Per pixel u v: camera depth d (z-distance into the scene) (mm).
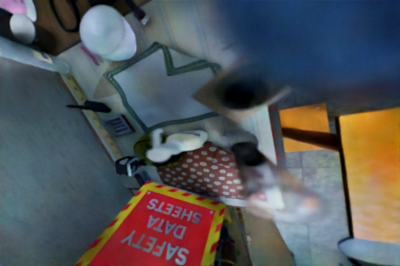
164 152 114
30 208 252
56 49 309
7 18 292
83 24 209
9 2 252
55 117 327
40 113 302
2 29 280
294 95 817
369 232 245
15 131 260
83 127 385
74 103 365
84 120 393
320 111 801
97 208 363
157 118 279
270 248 676
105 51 247
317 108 794
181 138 169
